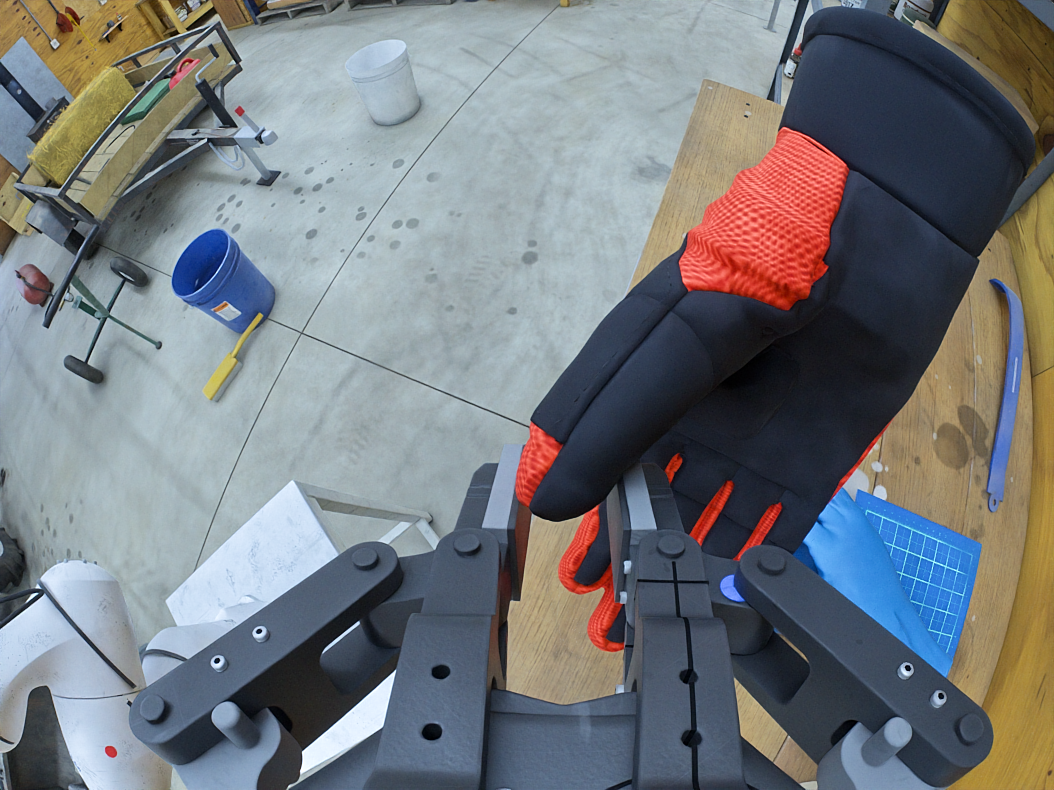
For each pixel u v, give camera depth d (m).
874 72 0.064
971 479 0.358
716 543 0.145
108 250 1.985
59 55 2.012
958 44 0.518
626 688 0.064
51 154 1.517
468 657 0.052
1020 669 0.229
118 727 0.200
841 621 0.053
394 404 1.446
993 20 0.335
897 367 0.092
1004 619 0.291
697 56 1.937
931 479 0.368
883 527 0.360
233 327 1.540
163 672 0.310
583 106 1.822
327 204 1.771
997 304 0.418
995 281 0.412
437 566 0.075
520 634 0.376
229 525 1.369
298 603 0.065
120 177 1.445
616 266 1.528
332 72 2.188
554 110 1.826
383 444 1.408
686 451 0.146
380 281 1.602
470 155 1.769
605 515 0.153
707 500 0.147
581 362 0.092
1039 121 0.302
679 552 0.073
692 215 0.494
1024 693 0.201
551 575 0.390
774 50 1.963
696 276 0.092
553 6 2.223
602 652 0.364
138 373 1.628
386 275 1.607
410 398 1.447
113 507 1.435
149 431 1.525
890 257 0.080
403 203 1.715
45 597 0.206
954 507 0.353
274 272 1.684
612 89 1.855
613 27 2.078
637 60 1.937
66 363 1.412
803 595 0.060
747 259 0.084
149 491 1.440
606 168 1.679
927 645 0.266
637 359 0.088
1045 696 0.165
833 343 0.098
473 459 1.368
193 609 0.567
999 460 0.349
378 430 1.424
